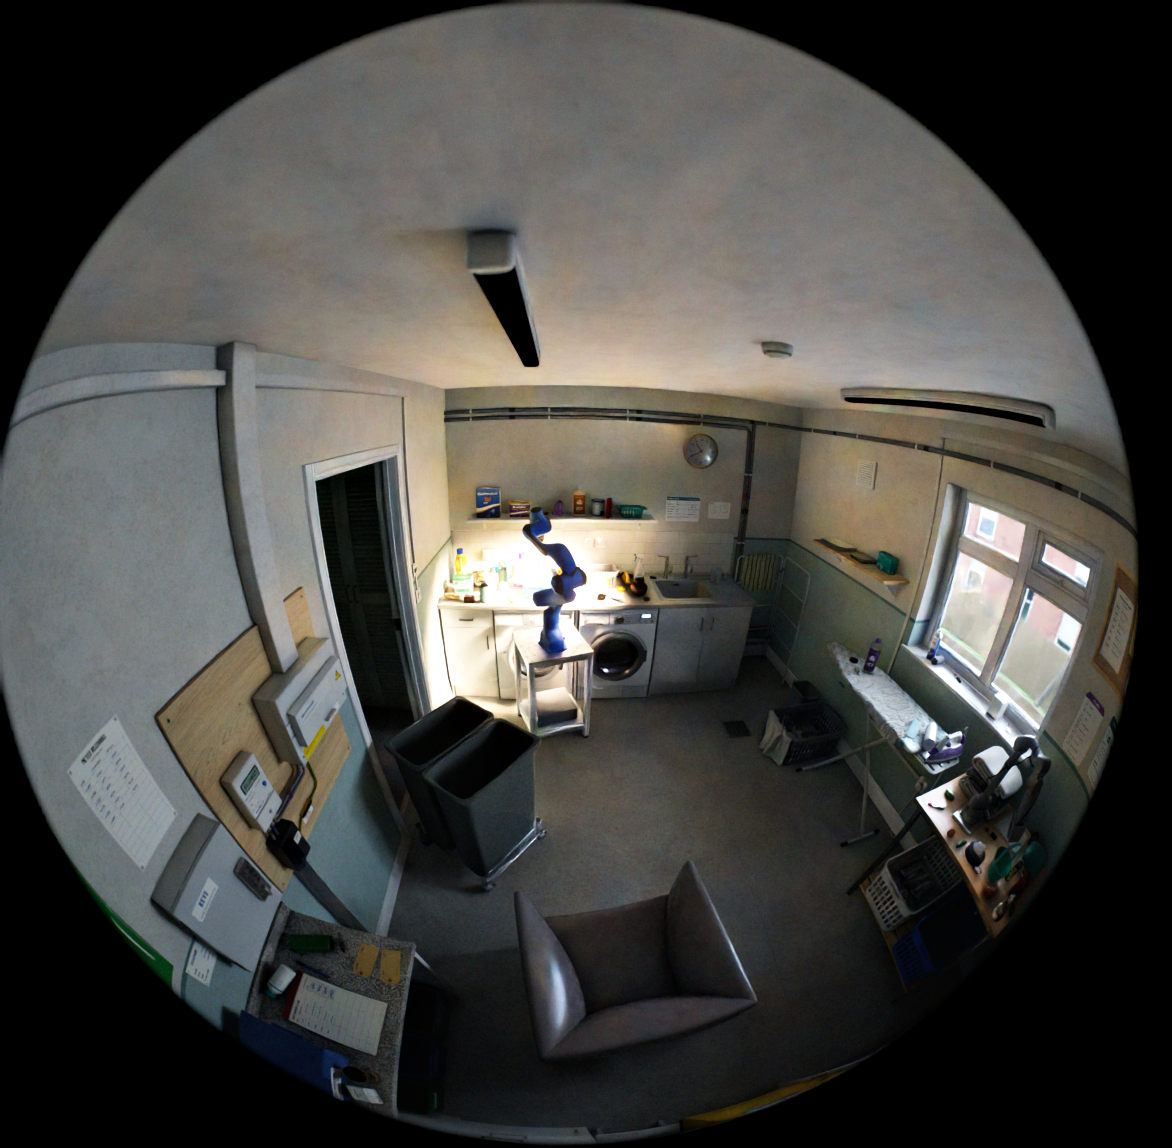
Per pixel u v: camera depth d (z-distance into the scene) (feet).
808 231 1.103
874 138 0.355
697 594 11.634
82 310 0.509
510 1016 3.444
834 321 2.213
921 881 3.956
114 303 0.731
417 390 7.852
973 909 2.409
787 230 1.153
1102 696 1.363
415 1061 2.319
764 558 11.534
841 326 2.277
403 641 8.255
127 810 1.223
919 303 1.355
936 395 3.299
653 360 5.414
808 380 5.193
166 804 1.645
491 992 3.838
